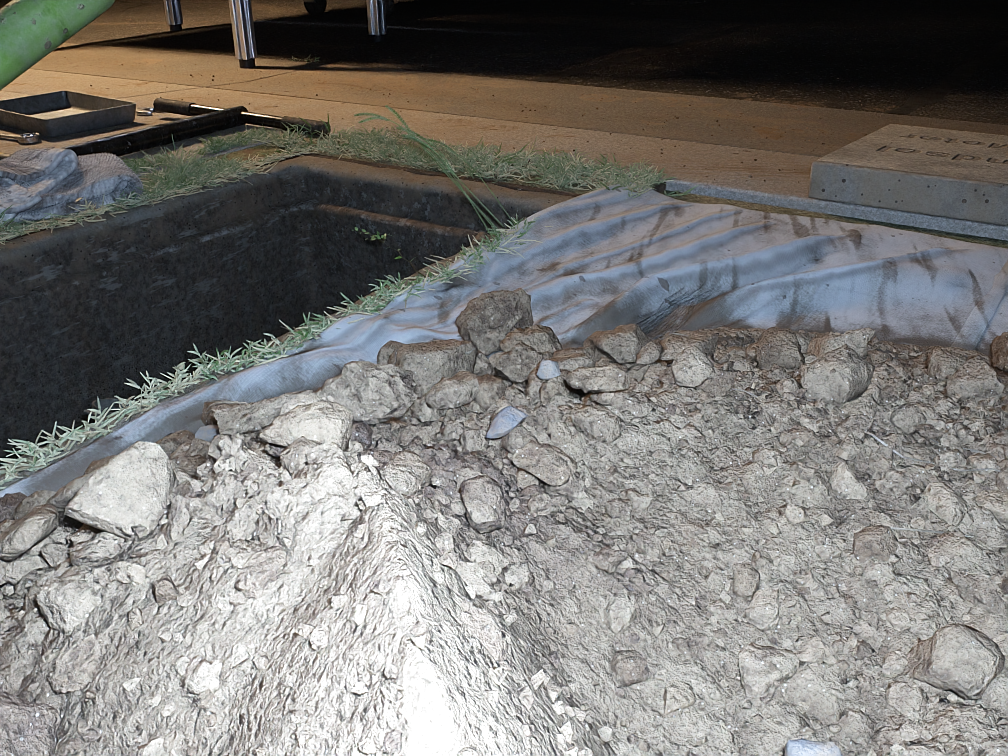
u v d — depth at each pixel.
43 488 0.647
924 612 0.440
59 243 1.179
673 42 2.778
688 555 0.479
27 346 1.150
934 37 2.802
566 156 1.413
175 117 1.831
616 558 0.425
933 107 1.855
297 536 0.309
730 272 1.001
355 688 0.236
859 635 0.445
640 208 1.226
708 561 0.473
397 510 0.293
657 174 1.316
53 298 1.161
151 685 0.306
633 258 1.081
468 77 2.277
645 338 0.785
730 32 2.969
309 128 1.650
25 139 1.644
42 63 2.708
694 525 0.488
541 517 0.450
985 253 1.049
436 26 3.272
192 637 0.306
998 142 1.362
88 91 2.150
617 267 1.017
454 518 0.378
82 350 1.214
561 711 0.309
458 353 0.729
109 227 1.233
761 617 0.441
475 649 0.259
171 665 0.303
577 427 0.545
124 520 0.368
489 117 1.829
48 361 1.179
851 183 1.200
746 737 0.408
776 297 0.935
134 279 1.252
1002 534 0.481
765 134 1.681
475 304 0.860
